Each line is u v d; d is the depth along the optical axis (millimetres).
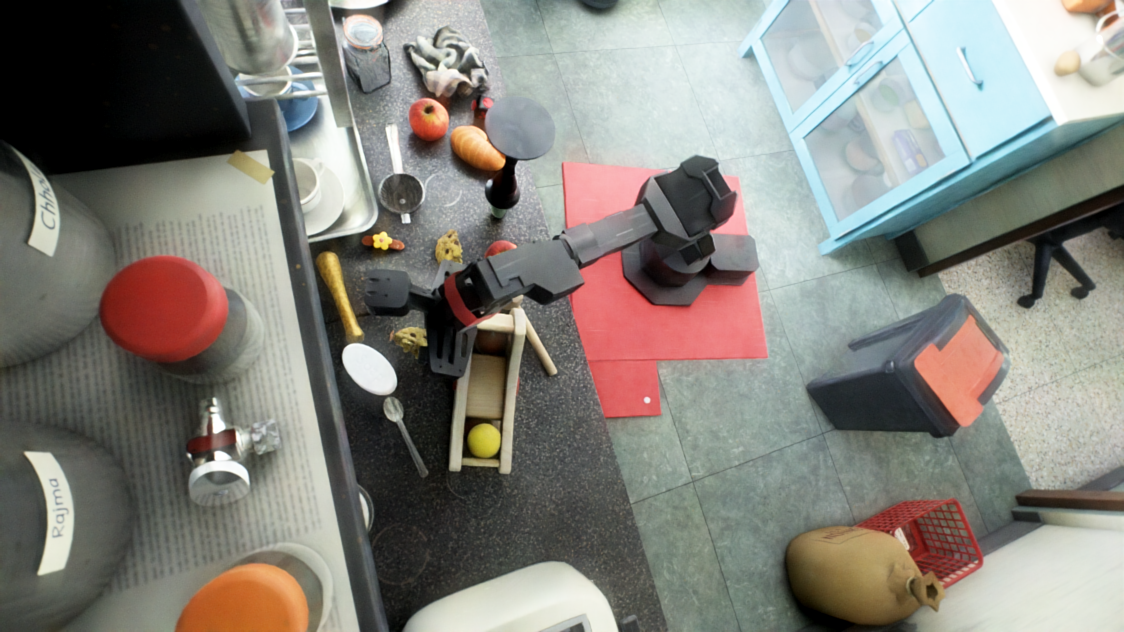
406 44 954
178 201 341
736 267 1095
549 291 573
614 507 837
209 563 294
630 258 1091
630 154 2022
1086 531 1776
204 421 298
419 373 819
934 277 2239
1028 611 1435
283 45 477
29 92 277
